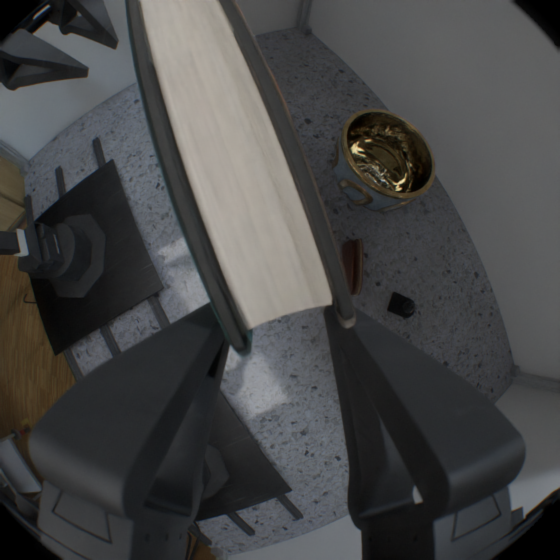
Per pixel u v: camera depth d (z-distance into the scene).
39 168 0.608
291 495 0.554
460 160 0.560
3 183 0.966
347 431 0.069
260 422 0.576
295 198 0.062
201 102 0.056
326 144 0.664
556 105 0.209
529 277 0.489
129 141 0.634
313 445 0.576
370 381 0.058
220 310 0.063
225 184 0.060
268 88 0.053
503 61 0.263
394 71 0.567
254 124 0.058
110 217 0.581
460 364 0.621
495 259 0.598
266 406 0.582
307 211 0.060
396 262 0.639
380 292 0.628
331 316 0.090
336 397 0.593
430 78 0.479
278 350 0.599
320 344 0.606
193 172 0.059
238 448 0.540
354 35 0.582
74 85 0.503
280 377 0.592
